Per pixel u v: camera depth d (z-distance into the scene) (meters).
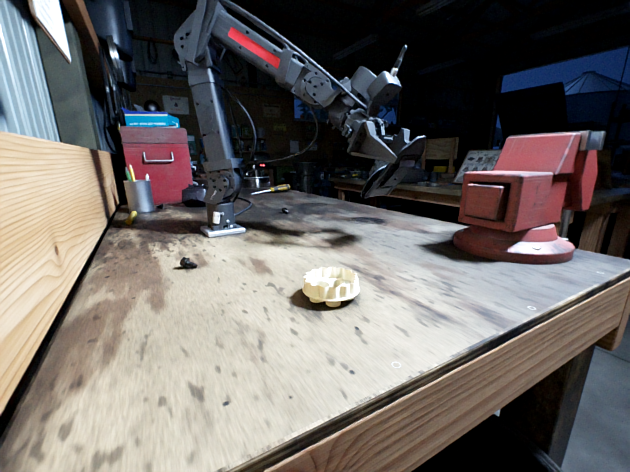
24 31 0.869
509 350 0.302
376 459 0.230
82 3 0.988
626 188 2.093
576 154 0.496
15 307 0.231
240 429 0.189
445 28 7.299
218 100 0.613
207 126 0.616
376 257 0.512
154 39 5.031
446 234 0.659
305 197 1.292
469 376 0.273
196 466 0.167
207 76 0.588
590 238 1.936
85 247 0.485
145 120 1.288
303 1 5.776
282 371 0.240
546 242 0.488
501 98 7.239
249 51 0.573
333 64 6.814
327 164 7.003
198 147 5.708
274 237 0.646
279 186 1.471
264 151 6.053
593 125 6.810
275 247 0.574
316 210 0.972
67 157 0.464
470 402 0.286
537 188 0.469
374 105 0.555
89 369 0.245
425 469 0.700
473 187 0.494
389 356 0.257
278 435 0.185
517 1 6.752
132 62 2.301
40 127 0.844
